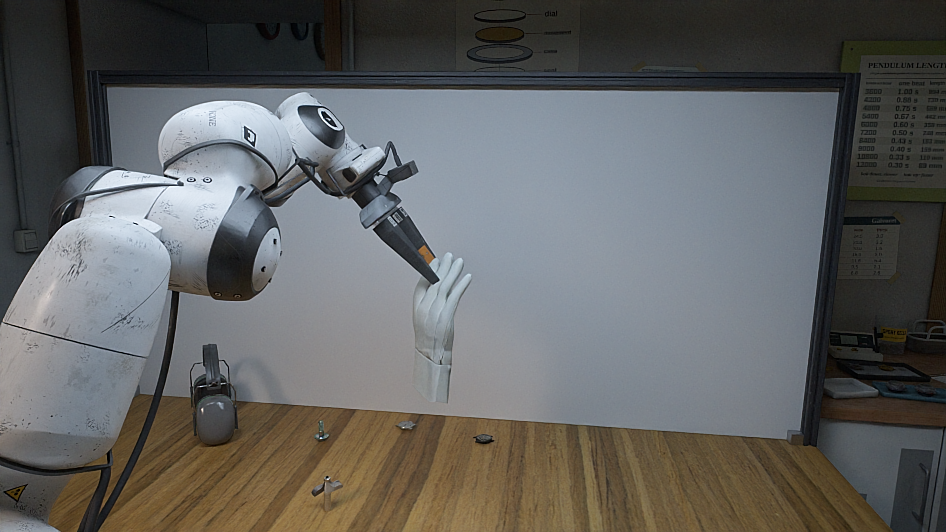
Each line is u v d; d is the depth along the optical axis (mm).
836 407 1545
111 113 1603
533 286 1540
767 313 1480
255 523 1135
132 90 1586
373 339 1616
